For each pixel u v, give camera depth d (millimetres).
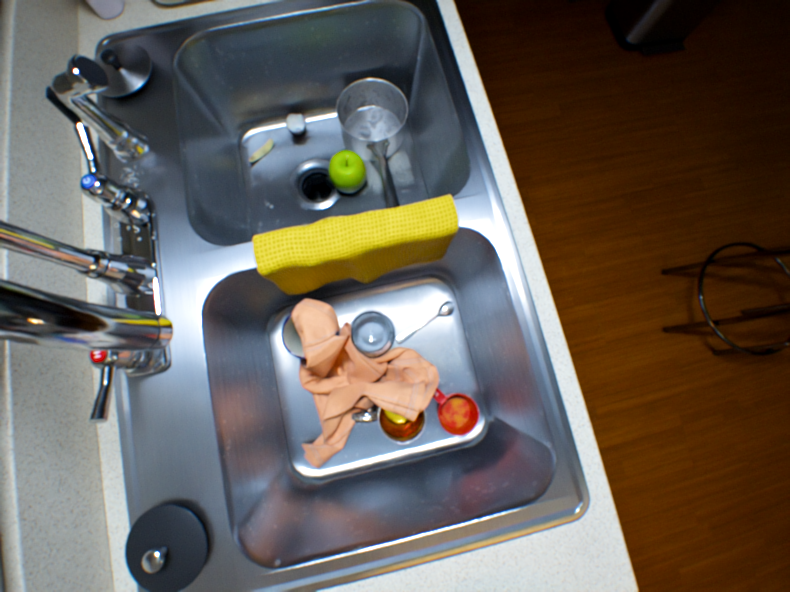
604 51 1592
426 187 657
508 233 437
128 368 365
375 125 687
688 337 1338
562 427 394
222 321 459
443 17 505
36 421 319
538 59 1575
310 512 474
